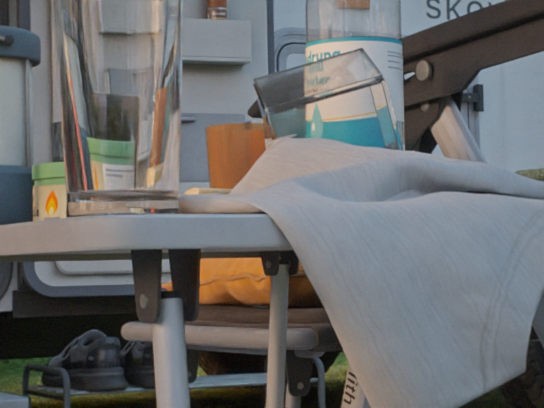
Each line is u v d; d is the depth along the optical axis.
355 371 0.728
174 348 0.725
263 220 0.712
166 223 0.689
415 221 0.738
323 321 1.566
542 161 3.855
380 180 0.778
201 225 0.697
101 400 5.463
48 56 3.151
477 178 0.801
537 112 3.855
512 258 0.752
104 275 3.169
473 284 0.737
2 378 6.557
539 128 3.856
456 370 0.732
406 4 3.685
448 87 1.213
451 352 0.732
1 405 2.900
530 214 0.775
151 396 5.655
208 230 0.698
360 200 0.774
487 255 0.744
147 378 3.055
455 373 0.732
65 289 3.139
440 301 0.732
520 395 3.963
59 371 2.993
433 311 0.730
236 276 1.712
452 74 1.209
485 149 3.775
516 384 3.962
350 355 0.724
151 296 0.724
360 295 0.715
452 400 0.730
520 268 0.752
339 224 0.719
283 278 1.337
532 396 3.923
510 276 0.747
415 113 1.262
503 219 0.762
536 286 0.752
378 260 0.720
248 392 5.593
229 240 0.703
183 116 3.151
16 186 1.145
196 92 3.236
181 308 0.732
